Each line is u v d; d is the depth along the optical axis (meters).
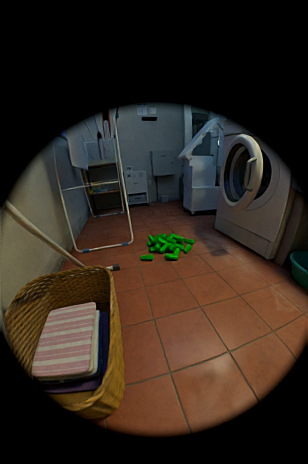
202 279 0.746
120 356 0.365
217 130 1.660
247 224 0.927
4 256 0.442
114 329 0.329
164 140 2.129
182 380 0.385
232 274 0.764
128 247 1.115
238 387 0.351
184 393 0.356
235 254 0.932
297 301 0.570
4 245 0.447
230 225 1.094
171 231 1.339
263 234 0.822
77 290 0.590
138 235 1.308
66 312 0.486
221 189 1.091
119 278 0.797
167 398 0.349
